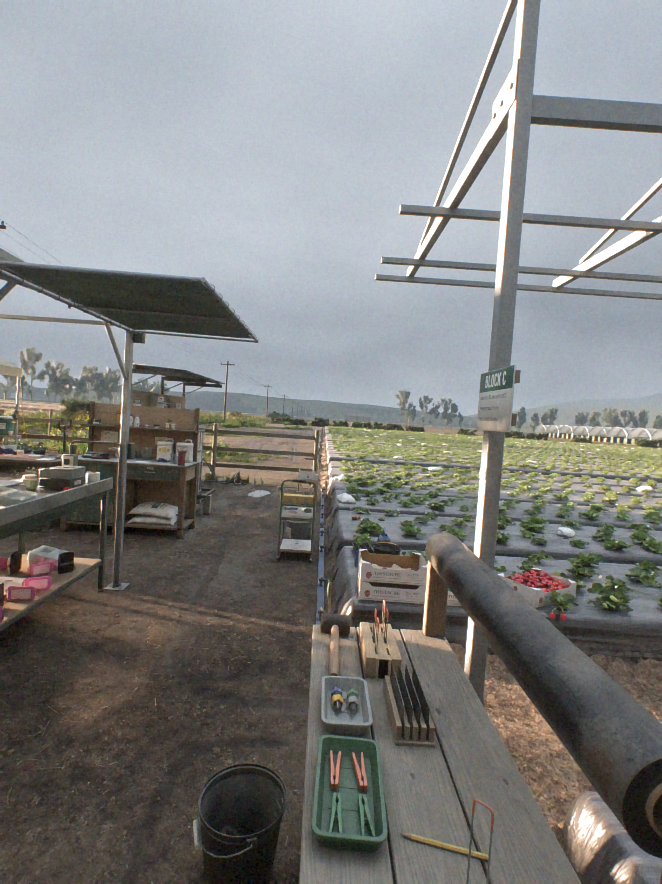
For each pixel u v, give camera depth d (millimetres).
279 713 2283
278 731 2153
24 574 3167
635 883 1257
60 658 2638
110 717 2172
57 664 2575
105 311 2960
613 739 560
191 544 5029
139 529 5497
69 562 3256
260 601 3618
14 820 1609
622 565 4272
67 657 2652
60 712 2183
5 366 8265
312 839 777
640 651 2958
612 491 9308
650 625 3009
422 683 1268
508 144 1629
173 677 2526
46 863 1468
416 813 843
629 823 513
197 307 2605
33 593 2773
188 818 1663
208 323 3070
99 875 1442
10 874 1427
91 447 5651
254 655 2814
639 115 1601
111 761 1903
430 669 1343
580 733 604
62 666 2559
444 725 1096
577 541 4914
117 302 2656
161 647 2833
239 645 2919
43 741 1991
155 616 3245
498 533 4812
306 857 745
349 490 8080
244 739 2087
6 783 1762
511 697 2545
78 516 5185
